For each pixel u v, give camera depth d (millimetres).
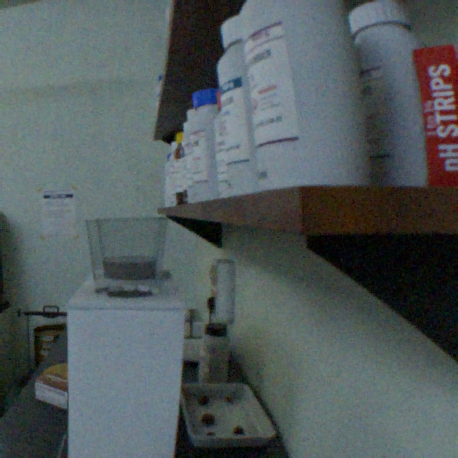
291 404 650
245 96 298
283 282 745
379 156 240
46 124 2333
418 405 273
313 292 586
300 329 640
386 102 225
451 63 138
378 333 371
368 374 386
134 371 462
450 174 152
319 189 139
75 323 481
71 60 2233
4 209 2484
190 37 550
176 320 439
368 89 239
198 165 547
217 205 330
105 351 472
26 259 2471
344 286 471
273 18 194
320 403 521
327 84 180
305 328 616
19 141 2402
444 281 159
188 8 457
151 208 2183
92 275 688
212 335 960
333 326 502
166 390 451
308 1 176
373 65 228
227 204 289
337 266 186
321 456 484
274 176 218
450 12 187
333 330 502
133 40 2093
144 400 461
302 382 608
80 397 489
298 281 659
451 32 194
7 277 2527
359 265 181
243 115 302
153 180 2161
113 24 2118
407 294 170
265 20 199
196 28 516
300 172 200
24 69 2337
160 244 2187
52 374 1039
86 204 2308
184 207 593
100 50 2167
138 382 462
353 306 442
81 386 487
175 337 441
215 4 437
